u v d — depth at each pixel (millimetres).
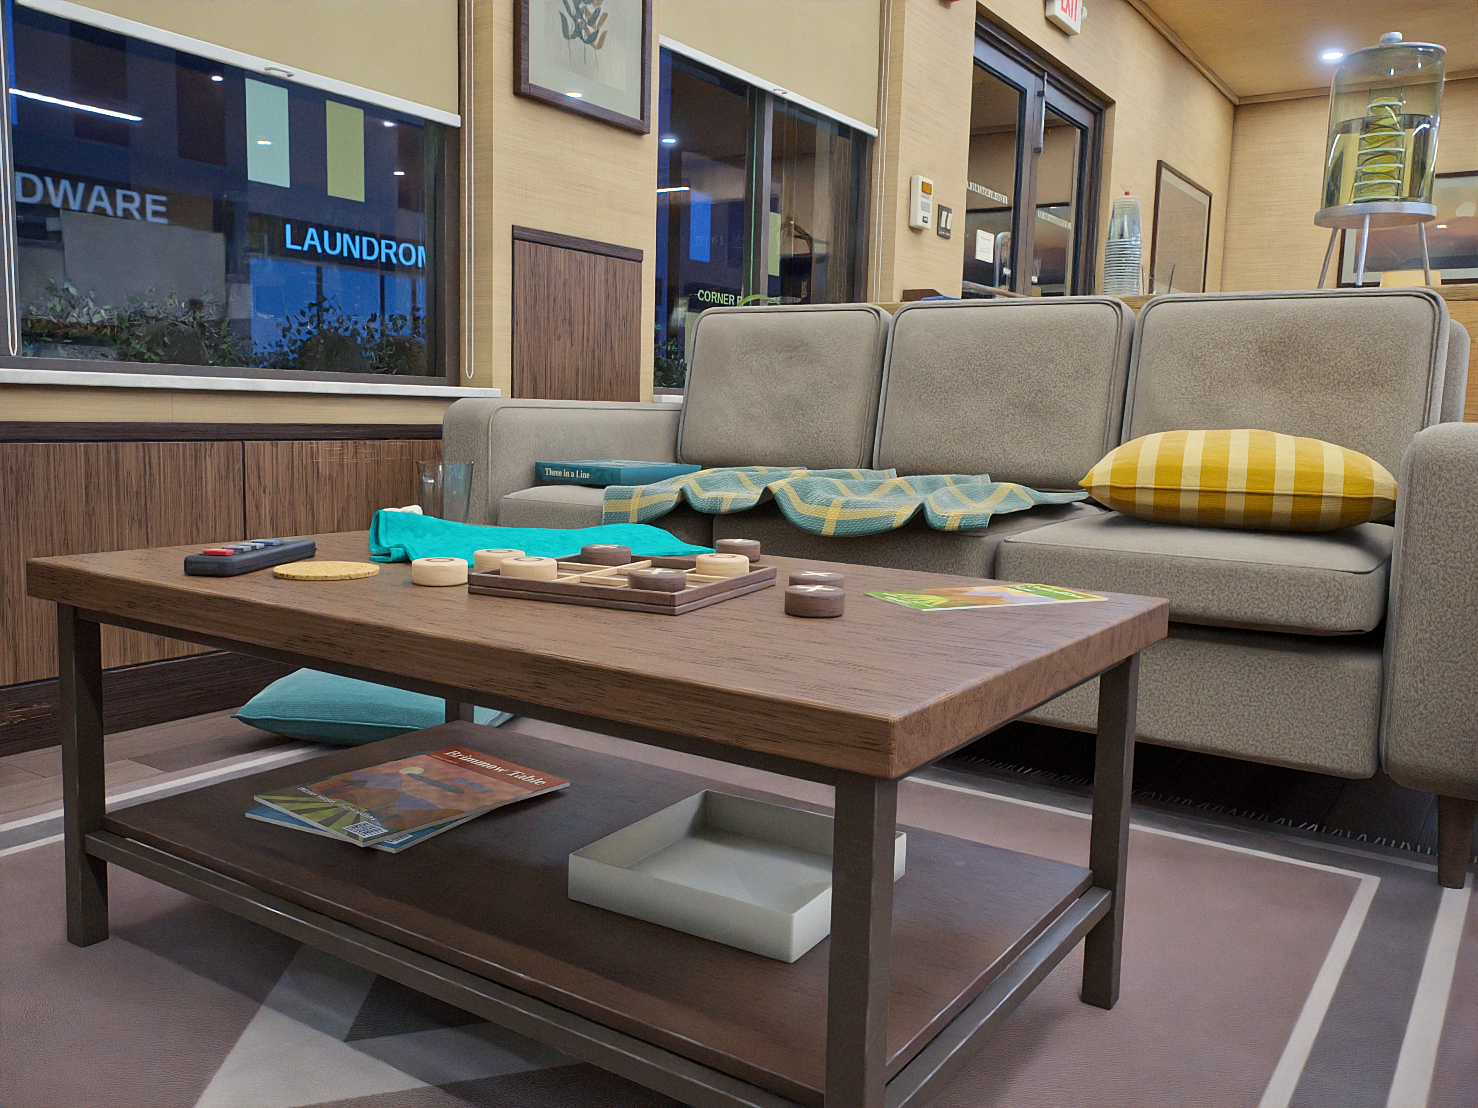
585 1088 1057
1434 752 1512
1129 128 6478
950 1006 936
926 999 942
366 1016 1170
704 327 2831
